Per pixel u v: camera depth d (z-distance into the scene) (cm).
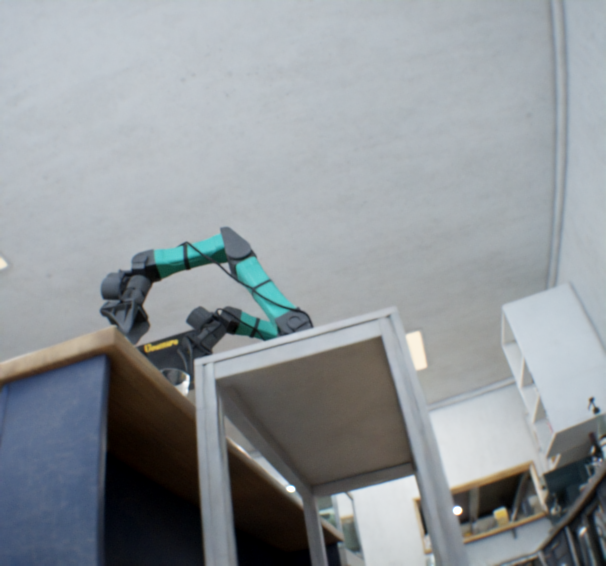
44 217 259.2
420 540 405.4
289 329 113.1
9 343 334.3
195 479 133.0
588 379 278.8
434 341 398.6
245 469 130.8
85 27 186.8
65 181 244.8
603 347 287.0
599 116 207.9
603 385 272.6
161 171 250.9
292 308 115.8
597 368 280.5
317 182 270.0
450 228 307.6
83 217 264.1
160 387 96.6
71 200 254.3
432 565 351.1
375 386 114.0
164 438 112.4
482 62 223.9
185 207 270.4
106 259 289.5
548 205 302.2
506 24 208.1
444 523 69.3
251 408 114.1
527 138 261.2
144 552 112.7
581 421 265.2
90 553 62.9
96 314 323.8
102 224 269.9
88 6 179.8
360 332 94.1
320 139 250.0
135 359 90.2
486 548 381.2
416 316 370.3
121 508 111.4
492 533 378.2
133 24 190.7
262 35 204.6
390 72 225.3
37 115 213.5
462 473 431.2
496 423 449.0
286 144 249.7
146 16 189.1
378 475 154.0
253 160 254.3
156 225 276.6
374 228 300.1
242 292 326.6
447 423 465.8
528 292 368.7
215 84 219.6
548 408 277.9
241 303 334.3
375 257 318.5
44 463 75.1
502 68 226.9
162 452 117.9
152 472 126.9
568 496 302.2
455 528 67.7
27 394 85.8
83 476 71.5
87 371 84.6
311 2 195.2
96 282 302.2
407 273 333.6
